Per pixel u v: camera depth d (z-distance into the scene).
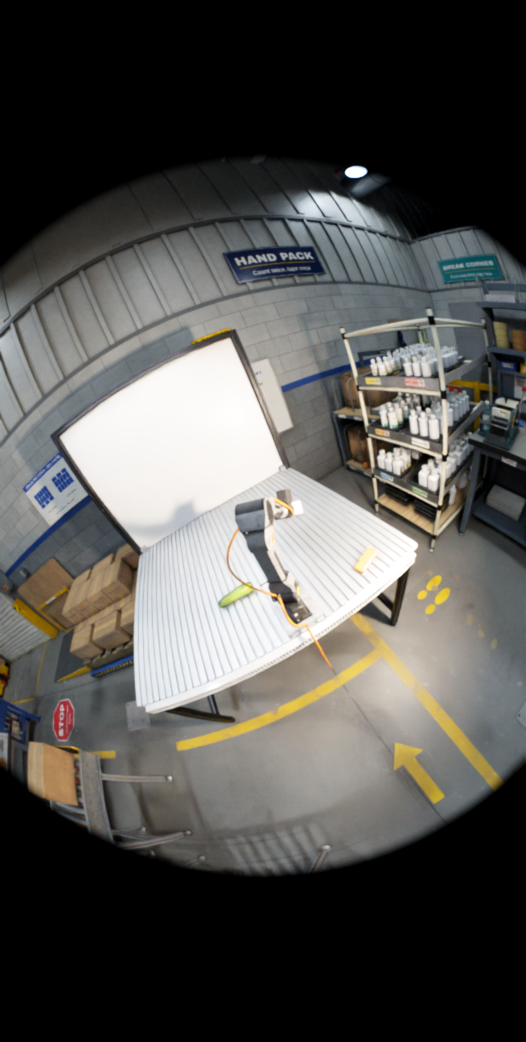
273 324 1.804
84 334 1.212
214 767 0.790
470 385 1.200
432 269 1.517
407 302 2.015
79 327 1.148
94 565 2.085
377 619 1.285
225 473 1.504
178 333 1.565
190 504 1.503
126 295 1.167
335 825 0.320
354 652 1.180
